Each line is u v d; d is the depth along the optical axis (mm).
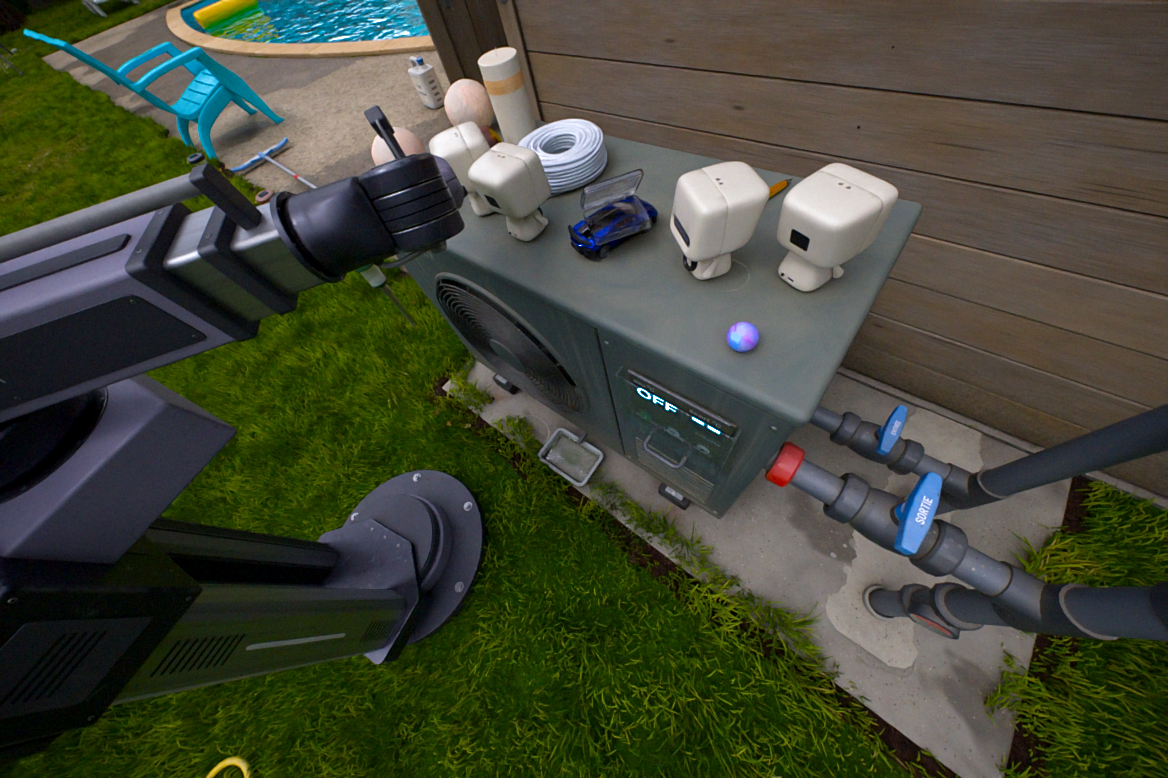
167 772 923
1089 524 886
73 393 349
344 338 1647
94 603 380
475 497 1151
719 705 816
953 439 1016
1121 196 571
